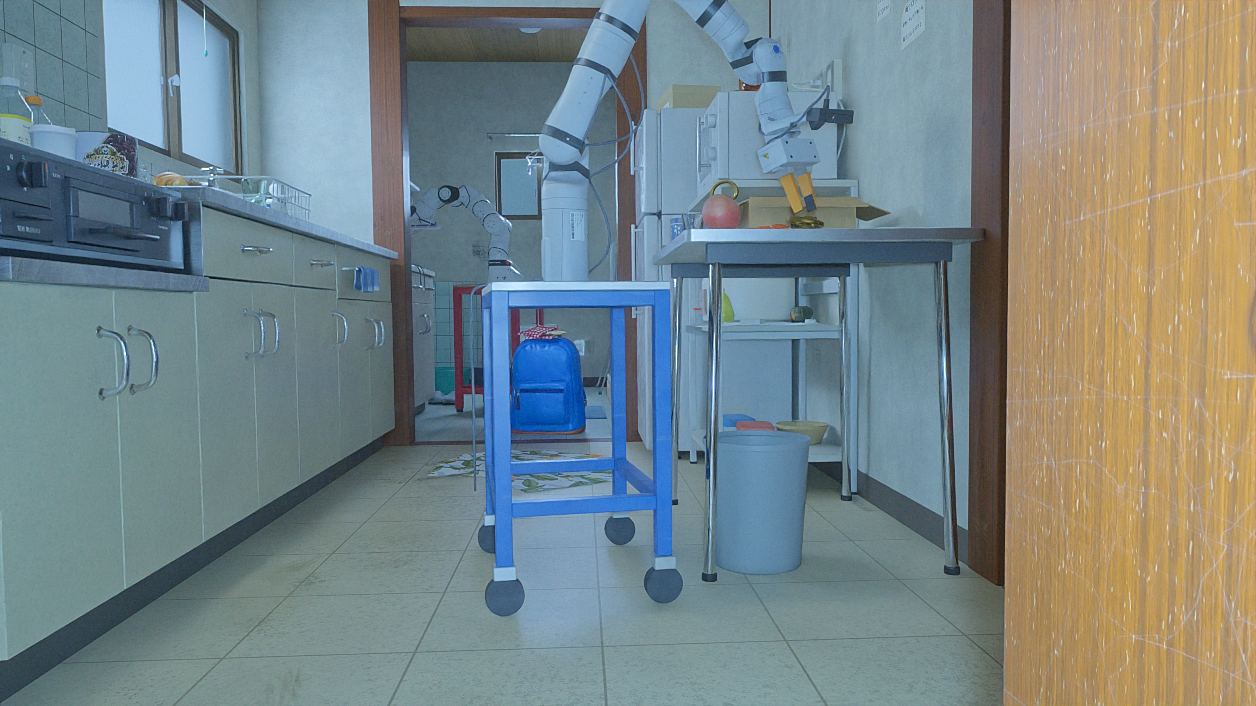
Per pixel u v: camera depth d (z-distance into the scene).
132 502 1.469
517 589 1.533
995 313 1.660
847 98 2.580
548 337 3.847
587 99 1.671
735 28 1.738
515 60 6.263
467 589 1.688
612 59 1.670
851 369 2.510
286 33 3.485
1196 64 0.219
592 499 1.552
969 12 1.771
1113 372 0.255
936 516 1.966
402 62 3.548
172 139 2.841
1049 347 0.290
